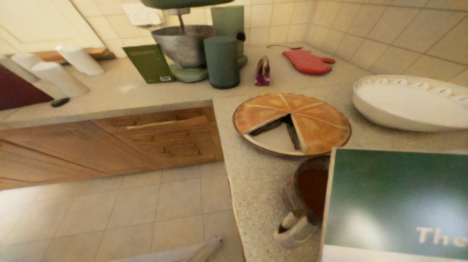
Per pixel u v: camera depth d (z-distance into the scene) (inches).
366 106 12.37
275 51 31.31
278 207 9.36
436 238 3.37
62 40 28.76
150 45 17.96
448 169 3.22
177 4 15.96
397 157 3.31
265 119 12.17
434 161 3.23
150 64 20.12
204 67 22.50
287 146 12.54
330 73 22.64
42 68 17.37
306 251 7.77
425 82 14.39
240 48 24.07
